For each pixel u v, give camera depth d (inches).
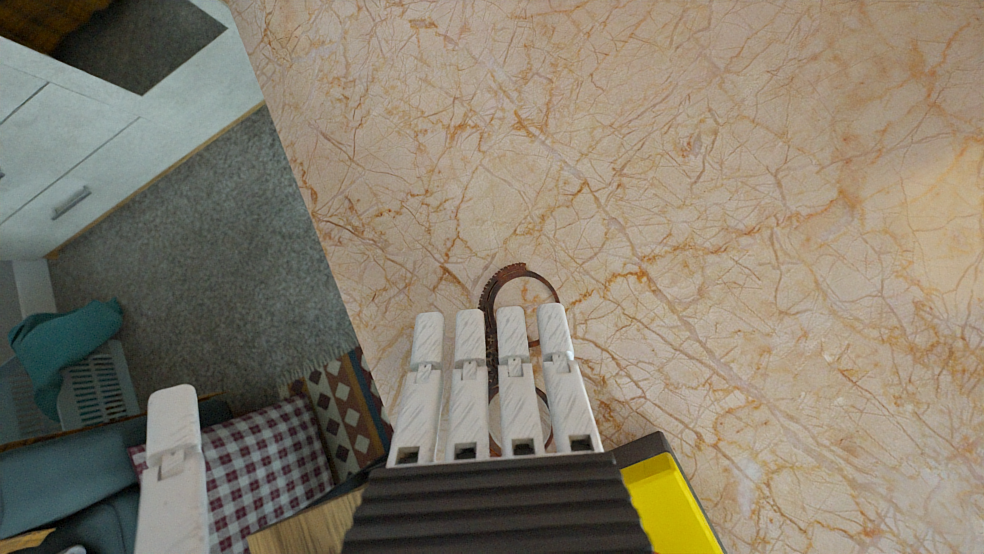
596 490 4.15
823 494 7.74
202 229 55.83
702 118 8.97
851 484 7.64
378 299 10.84
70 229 58.18
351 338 47.64
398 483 4.54
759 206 8.50
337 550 26.84
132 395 55.98
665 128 9.17
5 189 47.75
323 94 11.99
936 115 7.79
